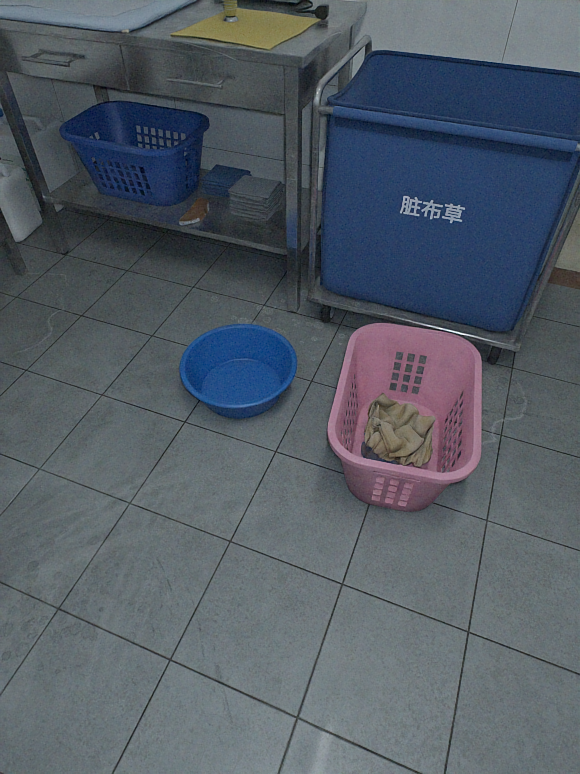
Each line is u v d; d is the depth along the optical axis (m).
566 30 1.536
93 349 1.847
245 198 1.930
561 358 1.808
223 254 2.231
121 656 1.184
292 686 1.143
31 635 1.215
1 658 1.182
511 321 1.620
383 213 1.521
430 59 1.610
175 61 1.472
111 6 1.563
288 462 1.529
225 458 1.539
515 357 1.813
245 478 1.493
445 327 1.705
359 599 1.266
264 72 1.404
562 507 1.428
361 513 1.419
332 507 1.431
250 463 1.527
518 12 1.548
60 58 1.597
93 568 1.320
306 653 1.187
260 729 1.090
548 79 1.536
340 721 1.099
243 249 2.255
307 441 1.579
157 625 1.228
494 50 1.633
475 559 1.332
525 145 1.264
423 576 1.303
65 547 1.357
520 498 1.447
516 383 1.732
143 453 1.552
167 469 1.515
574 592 1.275
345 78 1.786
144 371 1.775
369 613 1.244
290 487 1.473
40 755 1.062
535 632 1.215
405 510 1.411
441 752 1.062
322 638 1.208
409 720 1.100
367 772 1.041
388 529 1.387
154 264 2.185
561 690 1.135
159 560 1.333
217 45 1.379
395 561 1.329
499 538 1.369
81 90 2.269
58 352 1.838
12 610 1.252
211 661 1.176
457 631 1.217
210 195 2.082
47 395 1.705
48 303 2.018
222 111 2.098
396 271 1.641
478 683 1.145
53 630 1.222
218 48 1.380
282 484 1.480
